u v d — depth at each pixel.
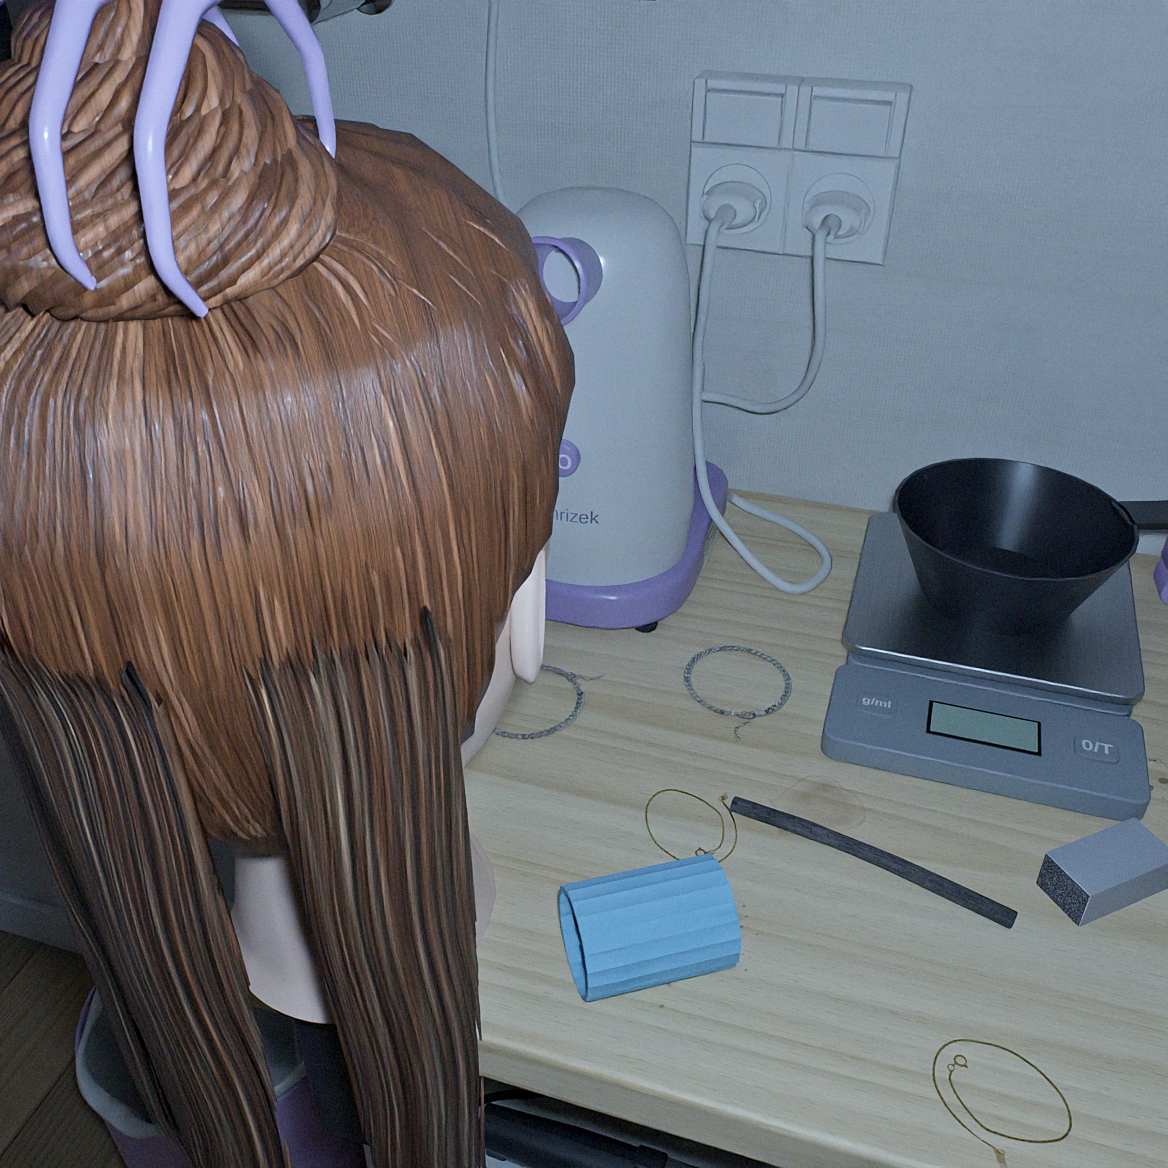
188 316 0.246
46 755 0.278
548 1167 0.760
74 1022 1.357
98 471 0.240
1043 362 0.686
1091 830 0.536
